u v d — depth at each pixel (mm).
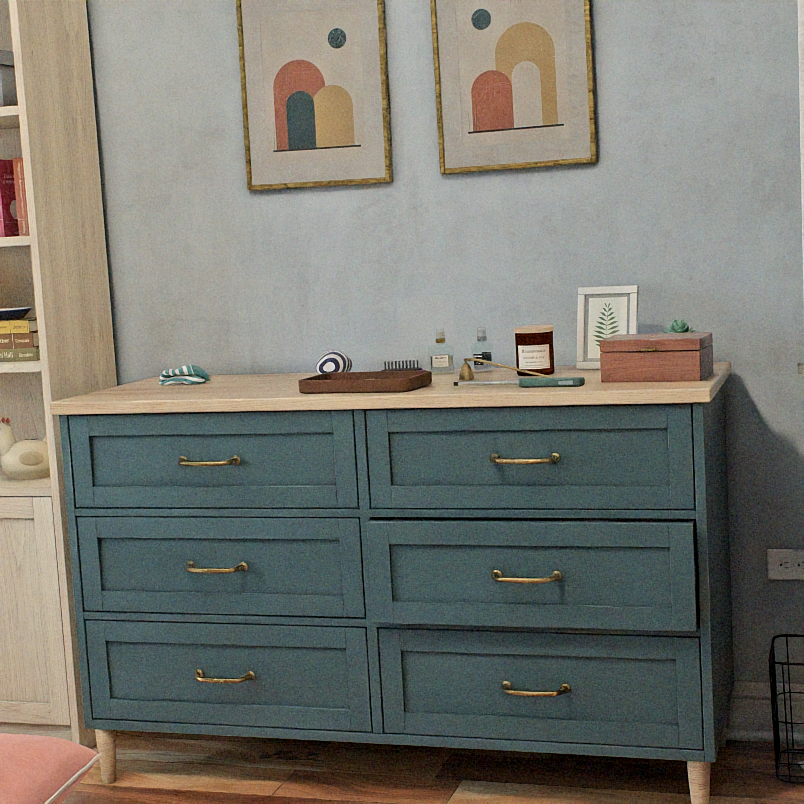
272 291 3528
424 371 3087
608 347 2910
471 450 2900
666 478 2792
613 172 3251
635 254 3260
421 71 3350
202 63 3505
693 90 3178
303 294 3505
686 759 2843
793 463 3217
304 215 3479
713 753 2825
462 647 2951
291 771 3263
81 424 3142
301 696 3080
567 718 2913
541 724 2922
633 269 3266
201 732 3151
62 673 3432
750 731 3303
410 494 2942
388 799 3071
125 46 3559
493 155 3308
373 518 2993
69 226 3440
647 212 3240
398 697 3006
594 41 3227
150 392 3236
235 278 3552
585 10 3202
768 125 3142
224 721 3133
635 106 3219
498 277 3359
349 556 2998
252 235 3524
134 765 3359
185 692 3160
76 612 3205
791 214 3151
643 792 3033
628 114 3225
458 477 2915
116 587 3177
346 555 3000
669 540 2763
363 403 2932
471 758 3280
